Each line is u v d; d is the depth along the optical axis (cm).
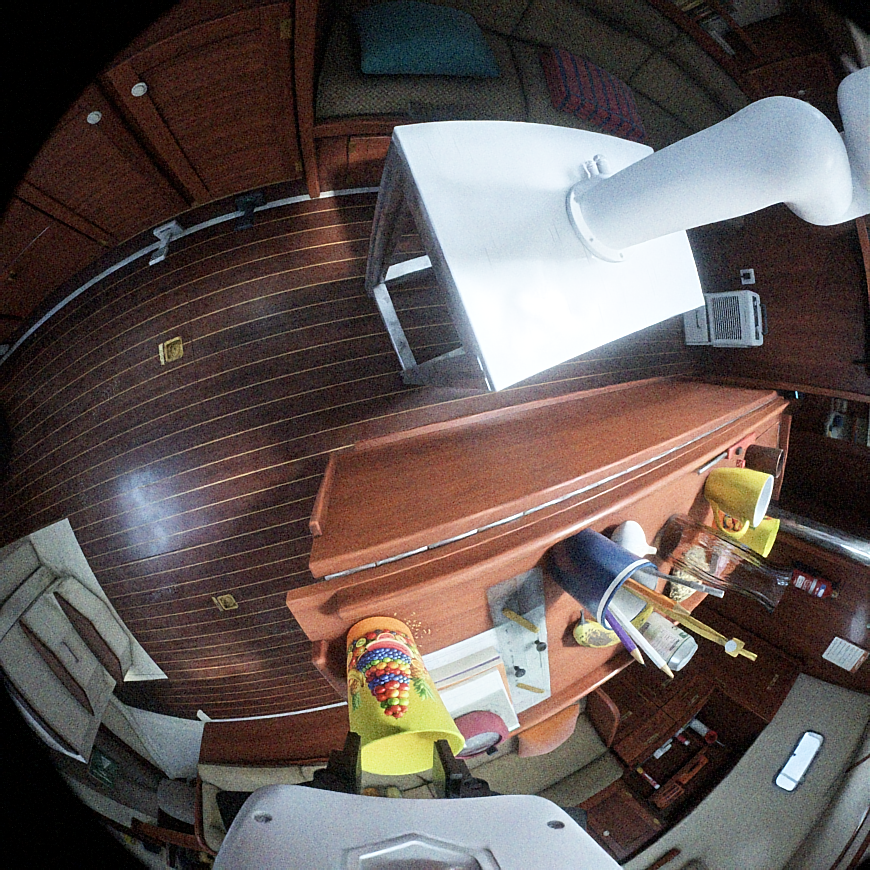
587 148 29.0
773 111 6.8
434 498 33.0
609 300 35.4
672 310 41.6
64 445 30.7
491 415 71.7
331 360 79.5
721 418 47.6
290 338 72.3
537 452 43.3
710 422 45.8
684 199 19.5
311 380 78.0
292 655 87.4
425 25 19.5
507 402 108.2
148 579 55.4
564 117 51.3
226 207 47.8
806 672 101.1
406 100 37.3
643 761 97.0
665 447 40.1
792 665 107.5
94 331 33.5
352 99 32.1
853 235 50.5
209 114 15.0
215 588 70.6
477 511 29.0
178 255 46.4
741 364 138.2
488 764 92.9
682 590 44.8
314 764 62.9
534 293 30.7
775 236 91.6
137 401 49.6
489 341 29.7
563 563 28.9
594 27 29.4
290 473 79.9
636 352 132.7
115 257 29.7
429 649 27.3
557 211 29.6
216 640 70.9
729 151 12.5
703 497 46.1
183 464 61.7
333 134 39.1
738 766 71.1
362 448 60.0
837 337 82.0
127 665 40.4
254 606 78.6
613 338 36.8
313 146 40.5
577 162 29.0
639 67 45.0
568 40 35.9
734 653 17.9
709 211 19.2
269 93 19.0
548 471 36.1
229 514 71.7
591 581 25.2
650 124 63.0
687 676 137.2
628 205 24.4
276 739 72.9
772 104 6.5
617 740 110.7
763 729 84.8
